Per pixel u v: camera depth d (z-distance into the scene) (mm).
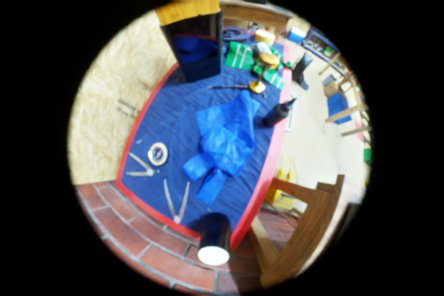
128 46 172
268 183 266
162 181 273
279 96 311
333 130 949
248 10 279
